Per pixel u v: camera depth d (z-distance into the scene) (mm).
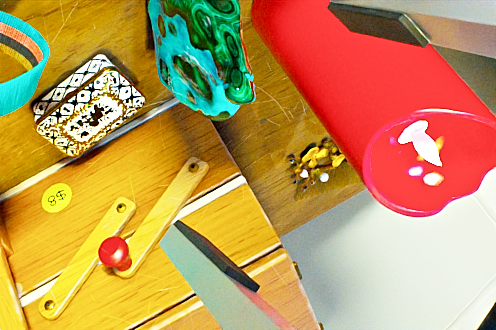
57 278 452
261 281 432
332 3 193
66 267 447
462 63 929
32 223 479
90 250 449
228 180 461
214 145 476
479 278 732
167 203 453
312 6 432
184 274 175
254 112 556
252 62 515
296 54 437
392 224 832
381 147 414
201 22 370
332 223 919
